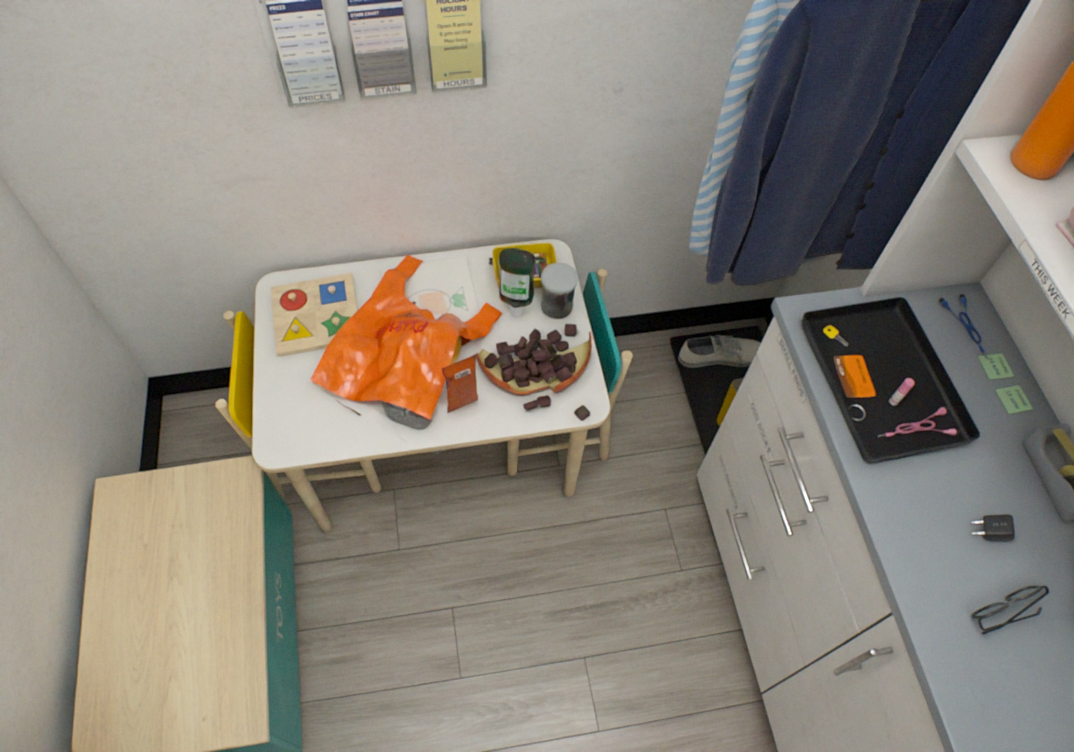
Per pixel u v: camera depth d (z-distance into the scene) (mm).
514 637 1994
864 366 1375
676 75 1663
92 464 1840
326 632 1993
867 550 1253
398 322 1782
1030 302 1359
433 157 1749
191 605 1641
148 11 1345
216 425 2305
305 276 1950
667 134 1805
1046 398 1349
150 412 2247
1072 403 1289
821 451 1375
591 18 1512
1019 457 1288
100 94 1467
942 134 1271
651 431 2316
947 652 1117
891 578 1176
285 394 1769
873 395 1341
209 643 1600
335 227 1885
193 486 1786
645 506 2190
